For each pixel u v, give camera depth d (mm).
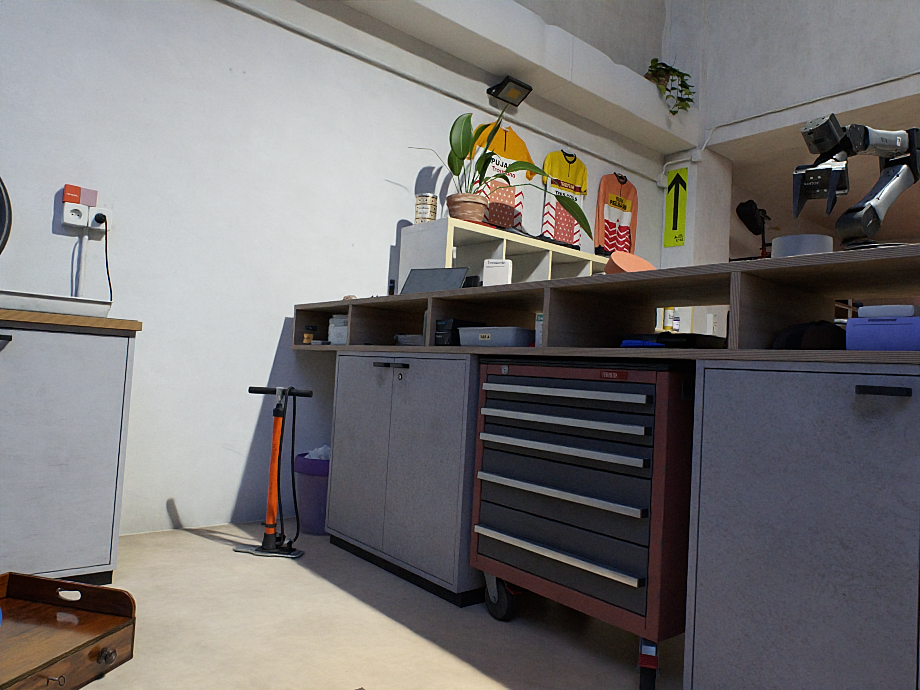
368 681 1494
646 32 4934
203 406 2790
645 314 2064
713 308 5037
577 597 1643
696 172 4876
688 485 1546
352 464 2503
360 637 1734
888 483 1127
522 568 1799
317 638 1712
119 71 2577
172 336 2707
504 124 3958
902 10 3982
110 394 2001
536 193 4143
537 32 3744
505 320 2408
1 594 1609
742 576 1310
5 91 2335
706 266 1418
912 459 1103
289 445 3047
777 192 5983
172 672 1482
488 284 2187
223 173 2845
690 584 1394
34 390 1873
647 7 4942
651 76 4676
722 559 1345
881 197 1513
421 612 1939
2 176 2330
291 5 3053
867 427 1159
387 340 2704
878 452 1142
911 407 1110
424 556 2114
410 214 3501
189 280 2752
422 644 1713
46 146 2417
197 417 2773
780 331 1480
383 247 3388
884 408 1140
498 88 3790
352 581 2181
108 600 1557
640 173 4847
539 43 3755
